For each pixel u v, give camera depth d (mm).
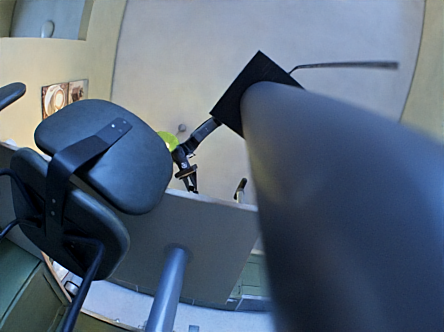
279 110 184
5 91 487
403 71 1870
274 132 156
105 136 519
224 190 2712
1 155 602
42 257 912
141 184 544
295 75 2052
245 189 2696
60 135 443
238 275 817
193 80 2119
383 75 1938
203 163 2552
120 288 2008
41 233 472
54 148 413
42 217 428
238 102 560
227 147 2452
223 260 774
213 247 743
